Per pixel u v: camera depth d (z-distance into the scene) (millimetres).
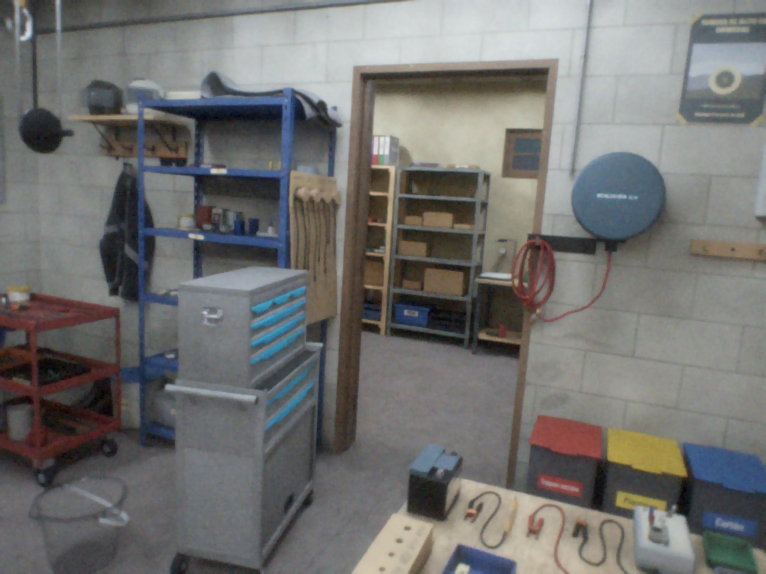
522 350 2571
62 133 1591
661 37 2202
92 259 3569
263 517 1960
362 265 3030
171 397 2908
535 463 2191
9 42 3389
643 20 2219
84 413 2922
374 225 6188
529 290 2526
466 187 5740
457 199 5392
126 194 3304
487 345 5741
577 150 2375
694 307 2275
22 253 3633
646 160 2117
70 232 3618
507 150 5605
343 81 2751
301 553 2162
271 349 2036
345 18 2707
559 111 2384
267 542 2023
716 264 2226
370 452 3090
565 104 2371
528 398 2588
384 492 2667
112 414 3373
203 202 3171
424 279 5666
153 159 3275
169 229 2843
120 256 3296
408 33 2596
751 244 2141
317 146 2849
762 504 1899
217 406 1874
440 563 827
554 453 2157
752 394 2231
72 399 3566
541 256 2406
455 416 3711
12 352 2902
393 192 5642
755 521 1913
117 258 3306
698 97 2178
